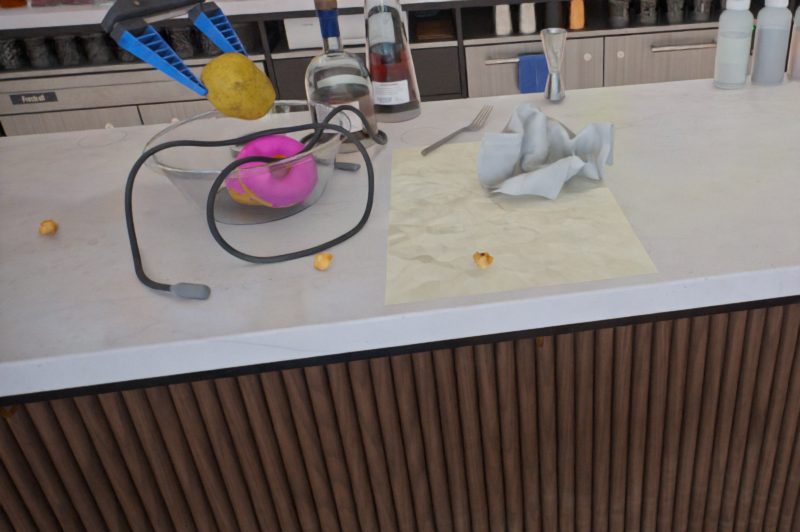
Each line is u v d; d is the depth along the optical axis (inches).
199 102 93.09
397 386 41.49
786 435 49.04
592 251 31.16
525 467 46.33
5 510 40.77
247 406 40.28
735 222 33.17
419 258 31.09
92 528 42.39
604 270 29.75
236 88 32.55
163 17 33.29
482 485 46.45
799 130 43.27
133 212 36.09
